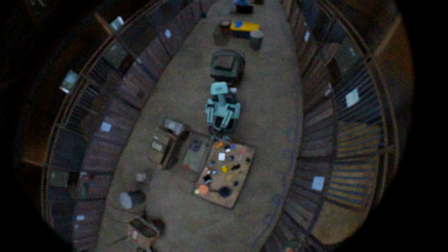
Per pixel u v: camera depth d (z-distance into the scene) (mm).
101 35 2466
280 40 3892
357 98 745
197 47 4588
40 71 1782
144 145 2918
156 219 1687
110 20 4271
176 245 1179
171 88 3774
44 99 1981
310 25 2156
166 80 4013
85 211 1096
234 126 2632
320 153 1259
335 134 1051
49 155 960
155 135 2265
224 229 1395
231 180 1514
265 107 2784
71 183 1183
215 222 1545
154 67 3818
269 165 2046
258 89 3089
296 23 3446
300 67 2977
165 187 2205
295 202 1131
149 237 997
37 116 1392
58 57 2502
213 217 1631
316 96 1936
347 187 871
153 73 3833
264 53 3708
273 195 1635
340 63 1176
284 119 2492
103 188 2037
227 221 1515
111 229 1288
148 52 3417
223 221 1532
